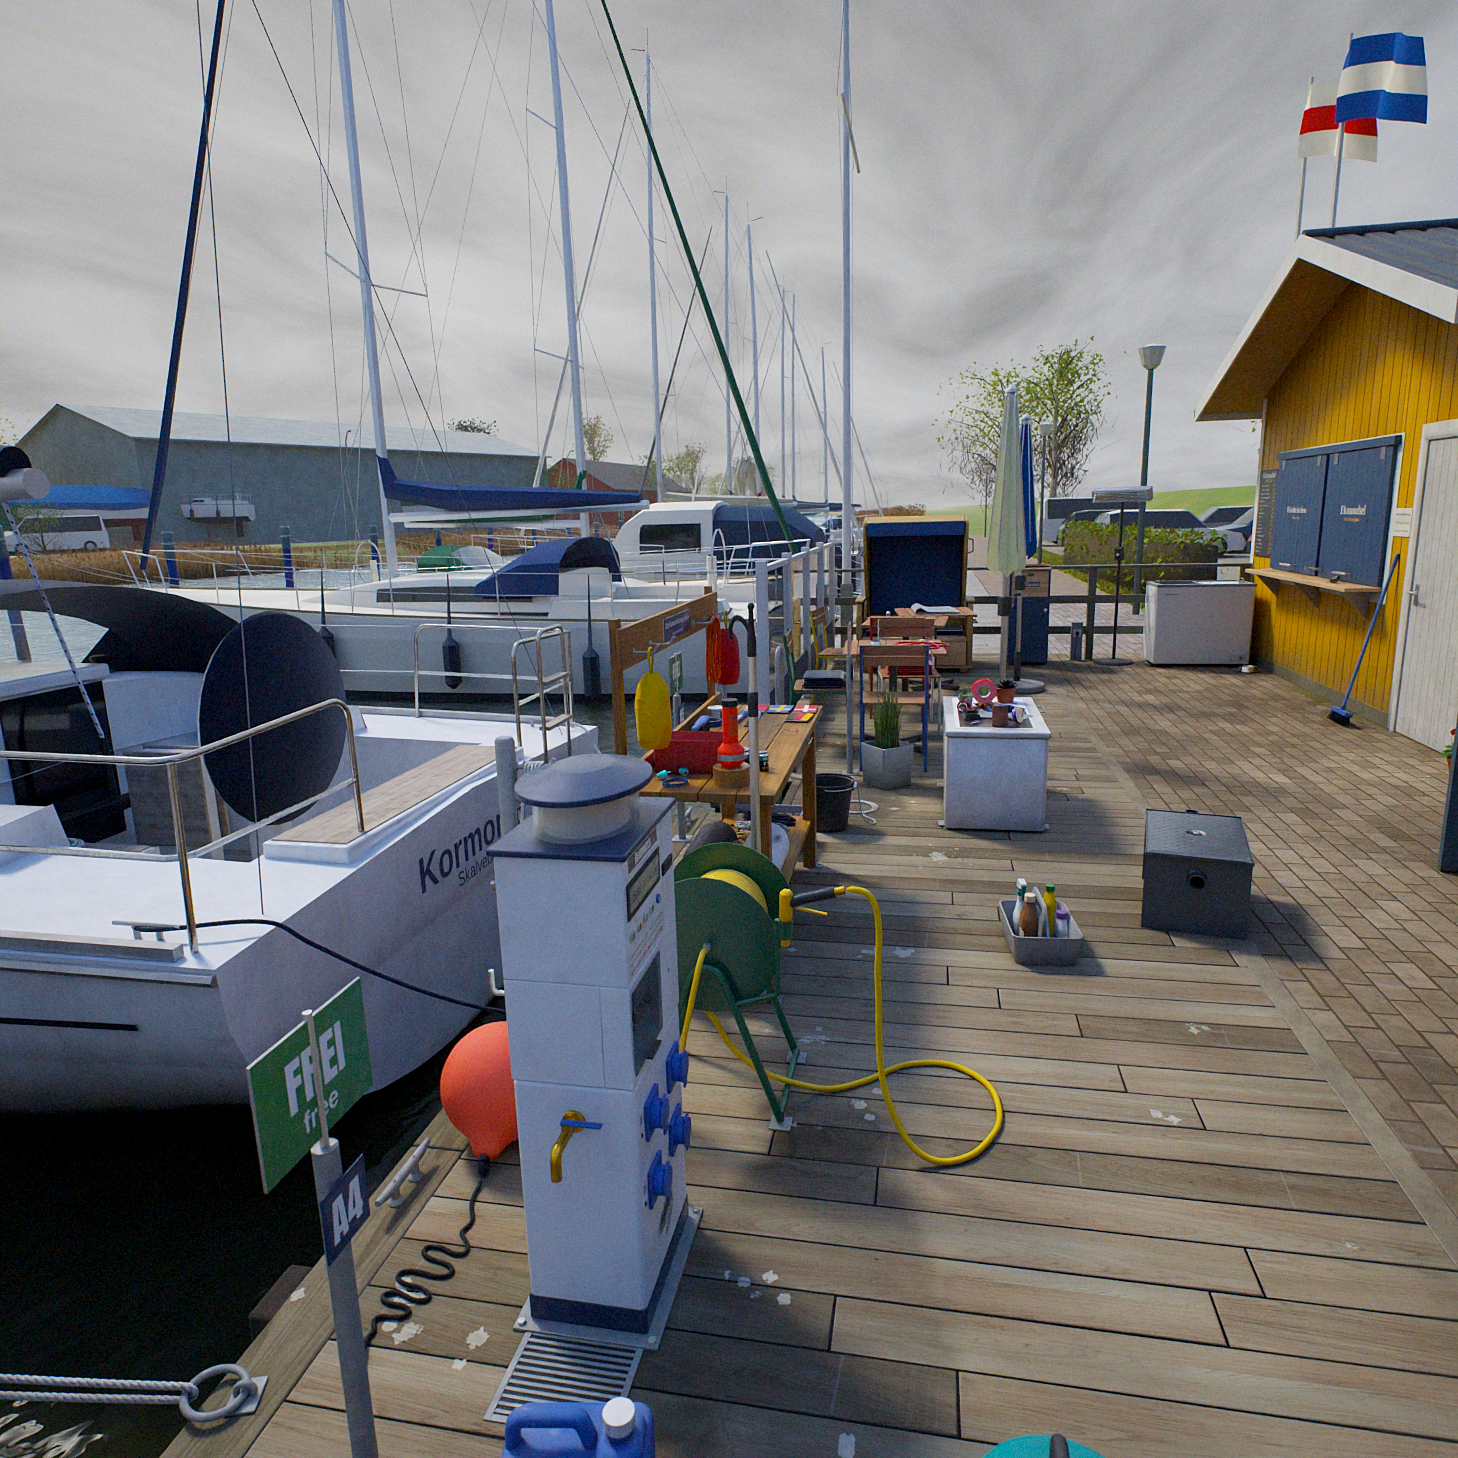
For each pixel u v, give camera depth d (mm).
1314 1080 2856
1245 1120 2676
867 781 6050
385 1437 1817
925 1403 1856
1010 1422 1813
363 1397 1521
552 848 1834
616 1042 1883
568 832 1879
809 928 3986
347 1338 1490
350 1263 1477
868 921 4037
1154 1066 2945
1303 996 3338
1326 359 8343
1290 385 9169
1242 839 3938
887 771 5896
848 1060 3021
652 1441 1569
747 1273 2185
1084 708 8130
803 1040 3143
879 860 4735
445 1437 1814
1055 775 6138
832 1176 2496
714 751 3415
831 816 5138
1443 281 5550
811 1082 2910
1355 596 7462
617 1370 1945
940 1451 1761
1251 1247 2224
